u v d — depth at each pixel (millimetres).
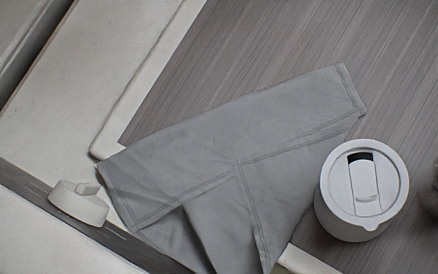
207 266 1171
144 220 1177
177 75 1206
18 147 1207
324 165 1060
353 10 1221
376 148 1064
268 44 1213
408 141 1182
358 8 1221
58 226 1015
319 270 1150
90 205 1072
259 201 1166
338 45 1211
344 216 1048
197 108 1196
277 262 1157
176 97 1200
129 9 1245
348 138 1184
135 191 1179
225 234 1162
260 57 1209
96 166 1183
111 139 1190
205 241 1151
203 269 1168
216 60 1209
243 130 1186
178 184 1170
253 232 1160
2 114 1218
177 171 1175
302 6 1223
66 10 1333
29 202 1033
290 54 1209
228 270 1159
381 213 1049
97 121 1213
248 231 1160
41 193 1104
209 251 1150
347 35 1213
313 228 1160
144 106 1198
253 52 1211
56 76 1227
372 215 1052
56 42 1237
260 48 1212
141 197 1179
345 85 1191
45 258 1004
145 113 1196
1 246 1006
